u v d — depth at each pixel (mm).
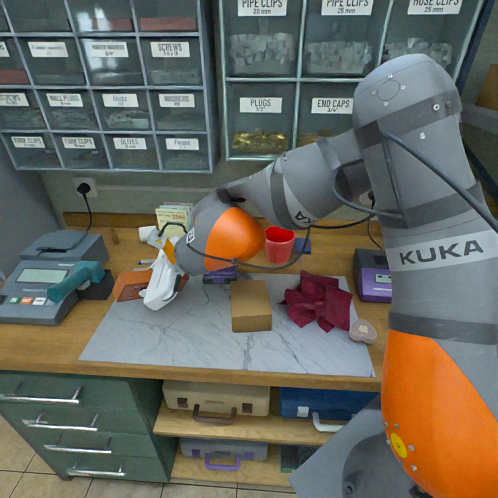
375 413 729
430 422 323
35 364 672
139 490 1166
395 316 396
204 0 688
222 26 681
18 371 747
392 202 376
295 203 481
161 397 977
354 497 559
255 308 720
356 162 430
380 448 515
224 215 592
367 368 649
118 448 952
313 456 652
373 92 349
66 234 913
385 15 660
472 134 915
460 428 311
